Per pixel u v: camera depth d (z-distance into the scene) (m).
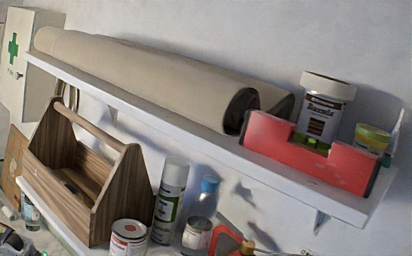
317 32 0.677
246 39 0.781
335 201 0.395
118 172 0.782
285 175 0.443
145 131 1.004
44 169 0.882
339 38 0.649
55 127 1.034
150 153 0.998
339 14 0.643
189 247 0.803
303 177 0.449
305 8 0.687
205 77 0.560
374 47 0.606
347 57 0.643
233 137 0.551
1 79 1.375
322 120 0.584
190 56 0.883
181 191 0.834
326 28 0.664
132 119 1.035
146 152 1.008
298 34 0.703
